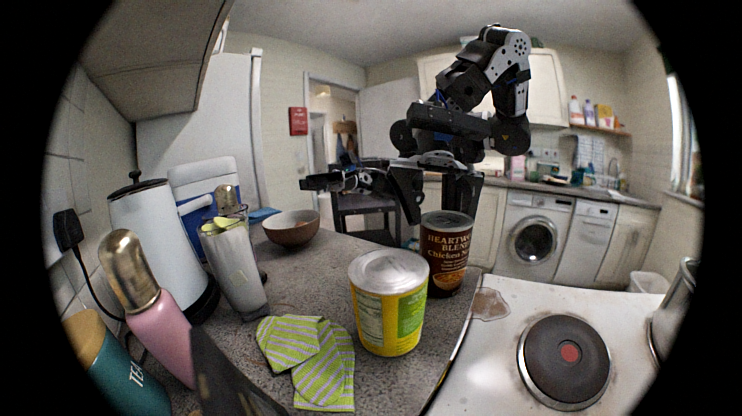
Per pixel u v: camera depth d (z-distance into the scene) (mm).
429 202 1629
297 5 798
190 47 164
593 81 681
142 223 118
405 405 105
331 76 1803
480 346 167
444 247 221
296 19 970
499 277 288
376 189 568
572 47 678
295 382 123
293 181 1677
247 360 140
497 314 209
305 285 295
